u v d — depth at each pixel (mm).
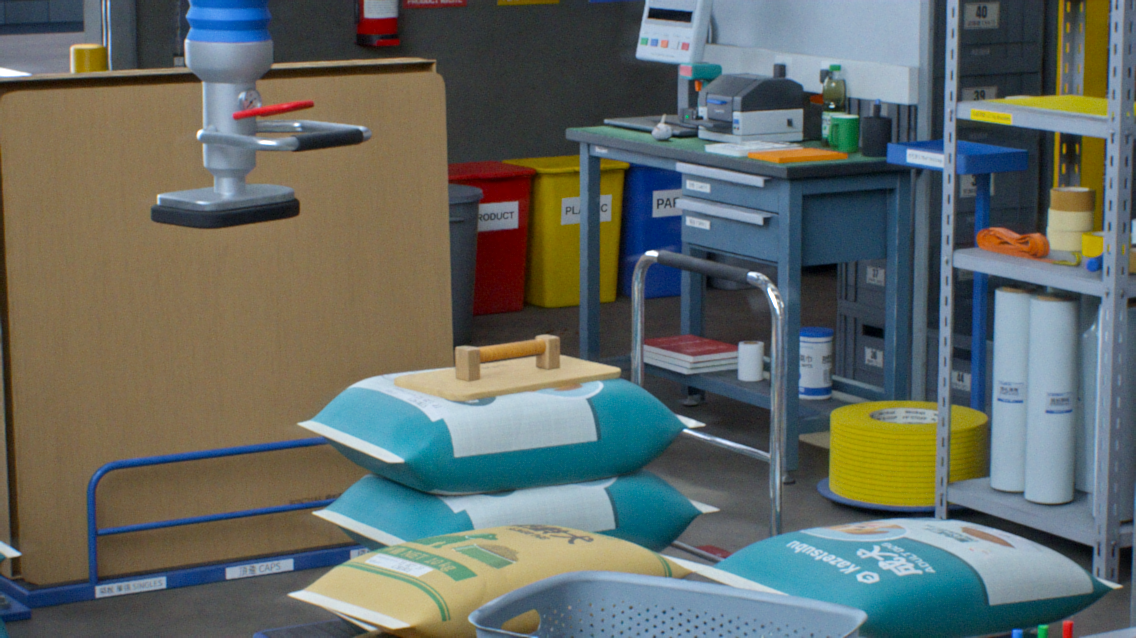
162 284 6612
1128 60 6475
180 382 6656
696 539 7106
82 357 6527
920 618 4931
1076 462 7082
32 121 6417
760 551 5134
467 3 10587
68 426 6525
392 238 6905
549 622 3139
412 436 5214
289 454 6817
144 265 6585
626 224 10691
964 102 7009
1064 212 7058
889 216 7789
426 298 6968
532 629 4583
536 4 10737
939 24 8551
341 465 6890
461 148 10660
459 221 9583
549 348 5508
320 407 6847
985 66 8661
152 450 6636
